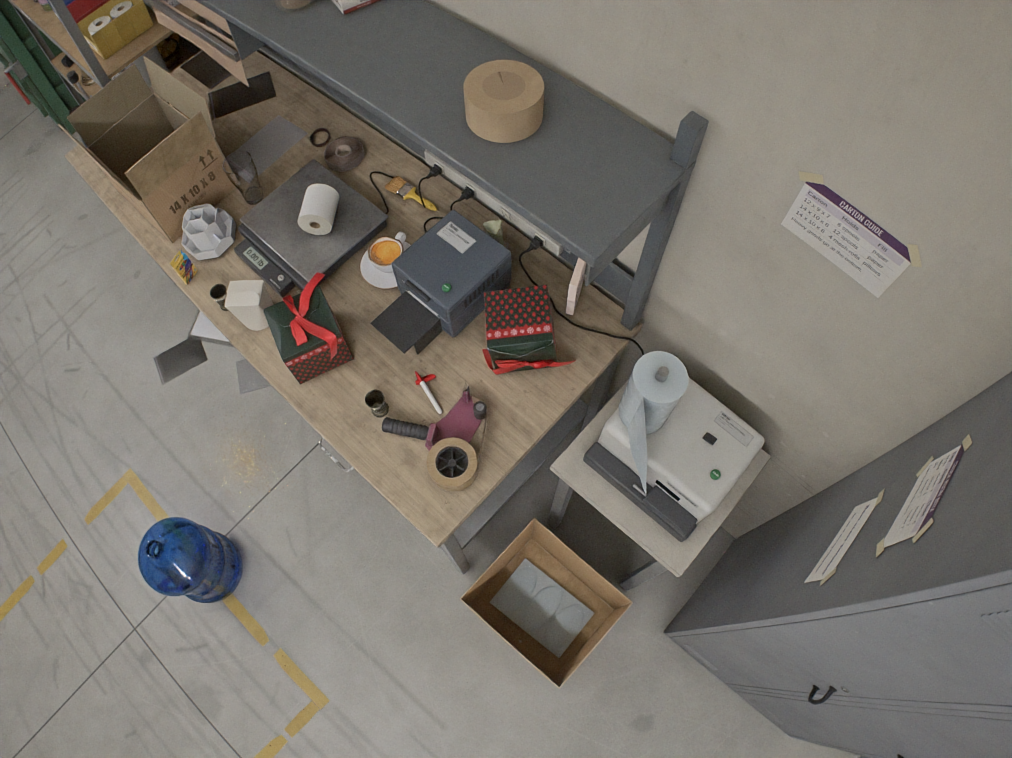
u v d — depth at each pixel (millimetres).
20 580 2266
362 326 1687
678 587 2281
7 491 2414
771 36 841
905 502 1006
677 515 1502
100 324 2726
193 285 1746
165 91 1717
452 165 1125
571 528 2372
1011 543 598
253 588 2284
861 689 1152
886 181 876
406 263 1578
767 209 1108
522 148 1118
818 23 769
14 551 2312
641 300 1529
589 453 1592
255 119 1993
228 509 2401
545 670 2172
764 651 1448
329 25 1269
